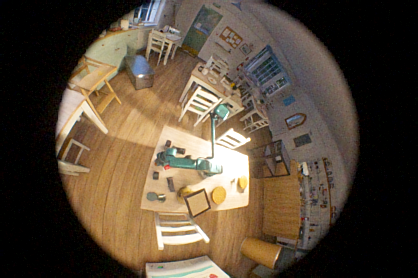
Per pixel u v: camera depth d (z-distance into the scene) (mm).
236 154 1157
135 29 790
